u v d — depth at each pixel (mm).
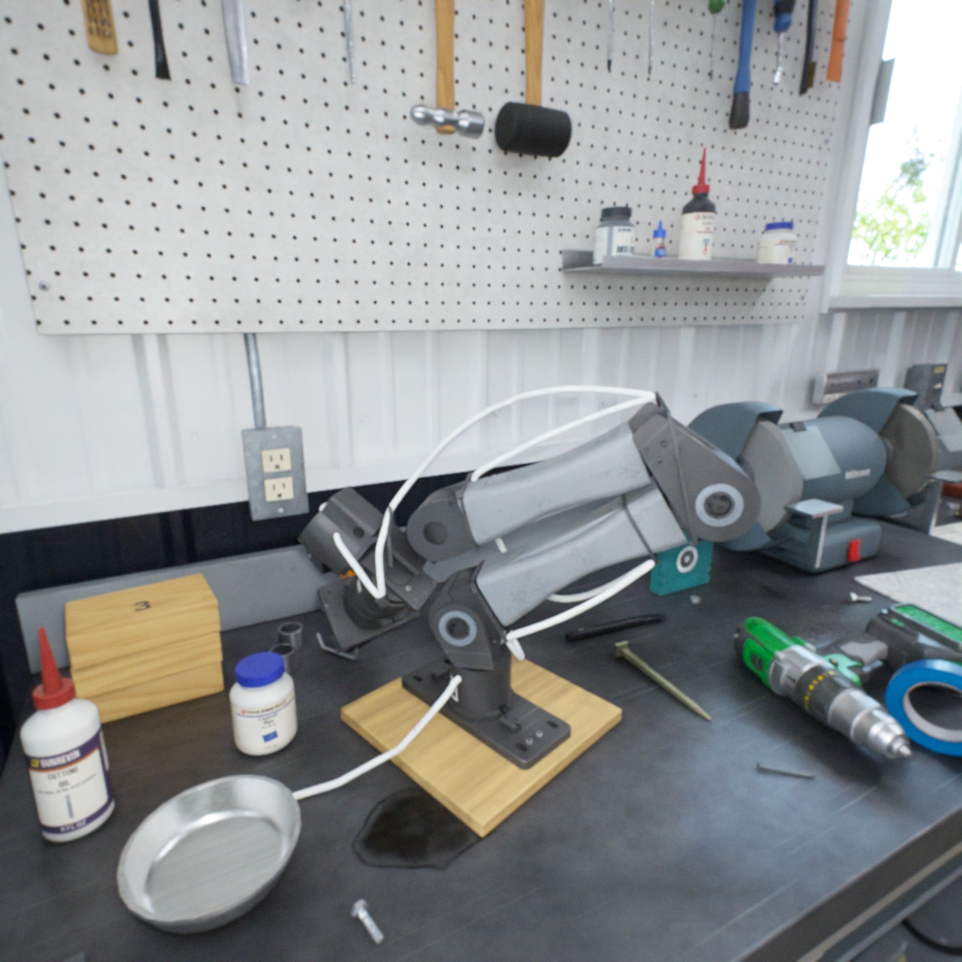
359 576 589
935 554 1099
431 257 845
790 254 1064
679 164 1005
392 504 632
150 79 655
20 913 450
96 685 633
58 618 736
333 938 428
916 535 1192
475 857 490
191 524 816
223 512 834
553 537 577
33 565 743
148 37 646
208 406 793
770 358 1255
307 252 768
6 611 744
